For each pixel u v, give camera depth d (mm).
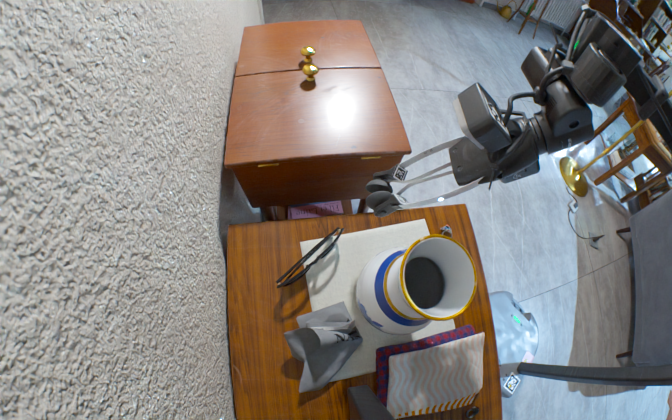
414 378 339
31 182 97
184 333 281
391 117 467
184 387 247
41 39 86
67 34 108
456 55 1517
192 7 331
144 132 235
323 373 350
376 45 1501
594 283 894
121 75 185
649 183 823
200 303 346
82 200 145
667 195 583
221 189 507
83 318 130
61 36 103
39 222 103
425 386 334
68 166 131
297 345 349
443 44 1564
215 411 309
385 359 349
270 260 442
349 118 463
